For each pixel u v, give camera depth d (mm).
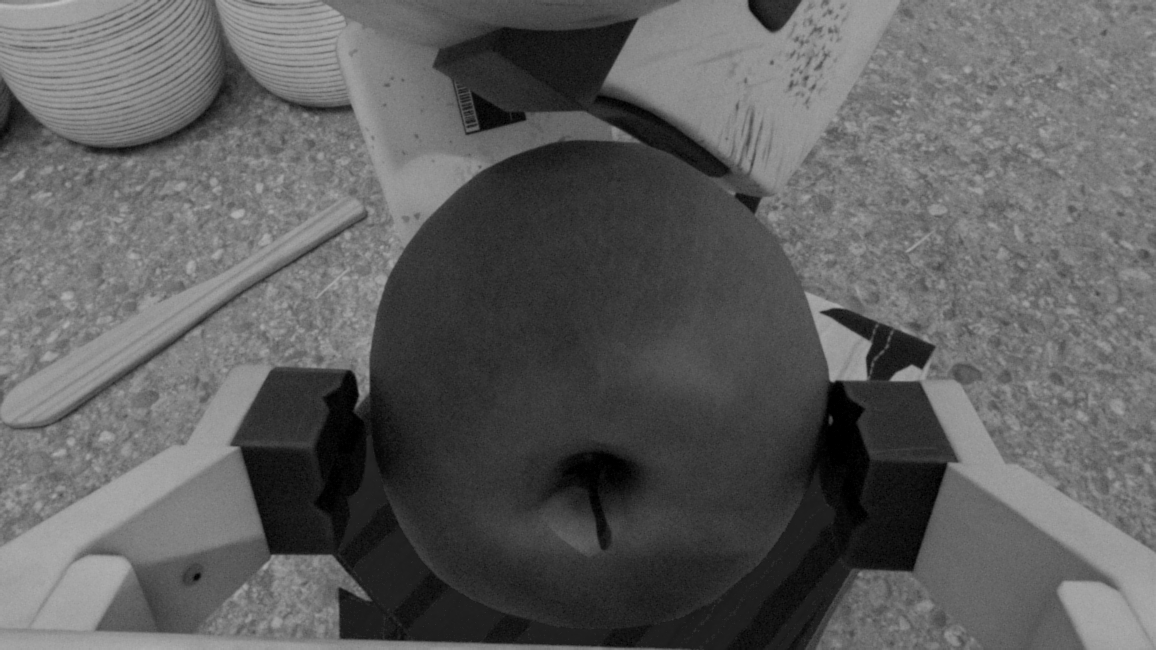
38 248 382
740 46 142
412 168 183
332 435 103
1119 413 310
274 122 429
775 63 148
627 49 131
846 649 264
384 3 118
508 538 97
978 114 413
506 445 91
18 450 318
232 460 95
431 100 181
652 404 88
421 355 94
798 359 99
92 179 409
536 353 88
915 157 396
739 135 150
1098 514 287
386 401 99
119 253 378
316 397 103
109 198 400
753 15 141
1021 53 441
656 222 94
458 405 91
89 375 332
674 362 88
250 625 275
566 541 99
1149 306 339
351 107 434
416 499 99
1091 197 376
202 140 423
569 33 113
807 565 260
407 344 96
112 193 402
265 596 281
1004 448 303
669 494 96
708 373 89
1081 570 82
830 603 260
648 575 99
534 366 88
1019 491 89
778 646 250
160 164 413
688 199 98
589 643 251
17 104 447
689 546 97
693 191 100
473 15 106
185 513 92
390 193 185
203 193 400
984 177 386
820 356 106
